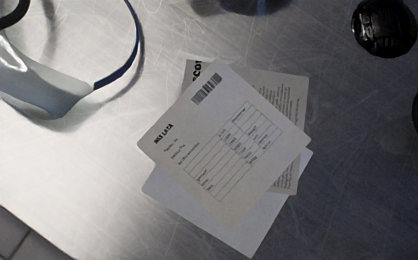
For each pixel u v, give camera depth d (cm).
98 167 71.5
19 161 71.3
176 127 72.4
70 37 74.2
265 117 72.9
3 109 72.4
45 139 71.9
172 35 74.6
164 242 70.1
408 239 70.9
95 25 74.6
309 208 71.3
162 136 72.2
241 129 72.6
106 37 74.3
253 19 75.3
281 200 71.3
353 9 75.9
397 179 72.2
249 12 75.4
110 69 73.6
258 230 70.6
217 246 70.2
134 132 72.3
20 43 73.9
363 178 72.1
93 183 71.1
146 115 72.7
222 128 72.5
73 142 71.9
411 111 73.7
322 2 75.9
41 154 71.6
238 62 74.2
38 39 74.1
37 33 74.2
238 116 72.8
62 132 72.1
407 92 74.2
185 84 73.5
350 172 72.2
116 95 73.1
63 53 73.8
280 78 73.9
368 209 71.4
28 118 72.3
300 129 72.9
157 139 72.2
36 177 71.1
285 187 71.5
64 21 74.6
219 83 73.6
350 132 73.1
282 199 71.3
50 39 74.1
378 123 73.3
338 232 70.9
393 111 73.7
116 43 74.2
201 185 71.3
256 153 72.1
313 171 72.1
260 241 70.4
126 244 70.0
